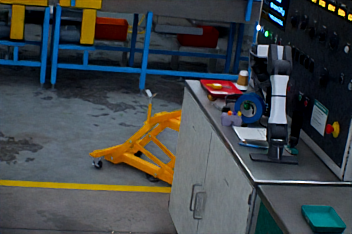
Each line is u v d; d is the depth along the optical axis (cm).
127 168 485.8
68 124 554.3
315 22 302.9
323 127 289.0
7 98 596.0
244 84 374.2
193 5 637.6
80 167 476.8
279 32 347.0
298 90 318.9
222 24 924.3
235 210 282.9
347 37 271.3
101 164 475.7
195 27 650.5
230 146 294.5
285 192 254.4
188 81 381.8
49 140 516.5
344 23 274.5
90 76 692.6
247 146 296.0
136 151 494.1
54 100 607.1
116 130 555.4
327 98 287.2
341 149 271.5
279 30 347.1
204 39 736.6
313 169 279.7
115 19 740.9
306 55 311.5
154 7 631.3
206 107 341.1
